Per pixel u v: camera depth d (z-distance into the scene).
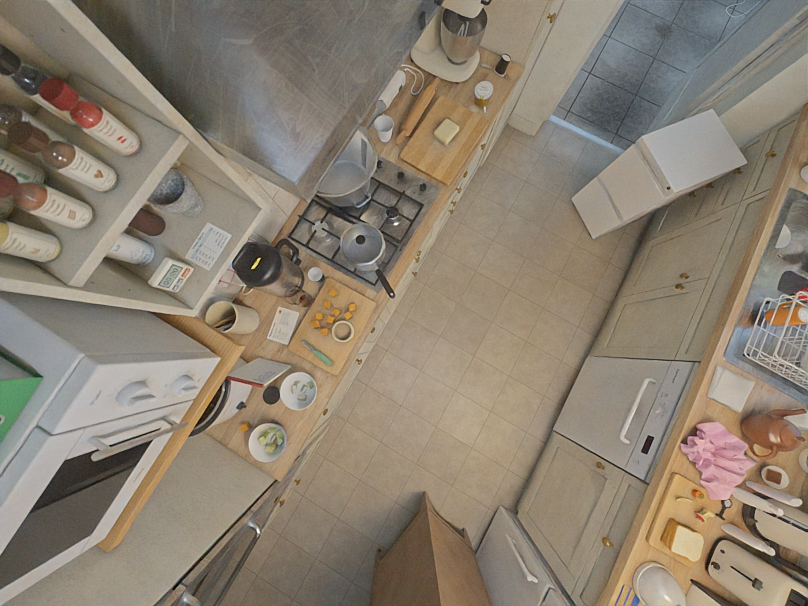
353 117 0.479
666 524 1.026
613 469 1.302
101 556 0.570
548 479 1.666
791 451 1.076
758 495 1.036
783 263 1.180
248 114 0.405
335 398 1.548
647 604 0.970
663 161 1.472
